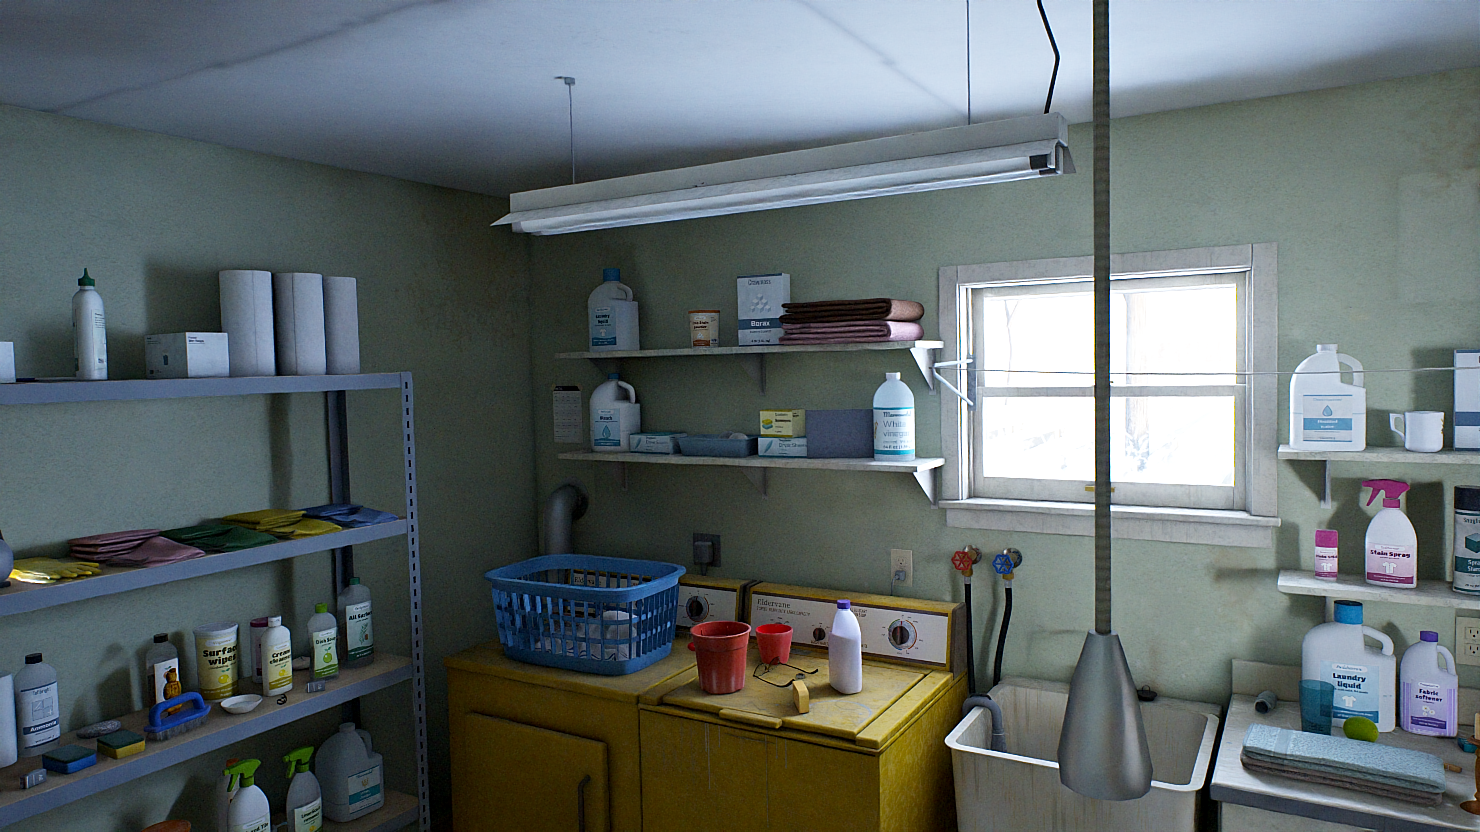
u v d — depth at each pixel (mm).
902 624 2773
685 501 3412
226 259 2687
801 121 2571
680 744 2504
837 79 2194
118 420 2445
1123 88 2328
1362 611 2295
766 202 1864
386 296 3152
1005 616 2788
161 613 2538
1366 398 2362
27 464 2272
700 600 3129
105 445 2419
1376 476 2360
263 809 2525
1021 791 2264
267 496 2795
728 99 2338
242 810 2482
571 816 2684
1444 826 1815
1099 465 137
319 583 2943
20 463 2260
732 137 2734
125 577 2135
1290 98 2409
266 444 2791
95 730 2289
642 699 2562
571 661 2776
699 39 1900
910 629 2761
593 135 2669
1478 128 2222
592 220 2073
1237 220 2483
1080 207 2678
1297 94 2400
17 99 2191
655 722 2542
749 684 2622
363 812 2771
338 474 2982
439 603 3348
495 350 3573
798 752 2326
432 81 2133
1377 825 1869
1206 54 2077
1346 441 2238
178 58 1936
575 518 3673
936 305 2904
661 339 3426
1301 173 2405
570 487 3637
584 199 2091
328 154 2821
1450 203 2256
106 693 2423
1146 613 2648
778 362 3191
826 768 2289
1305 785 1991
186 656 2595
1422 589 2221
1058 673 2779
